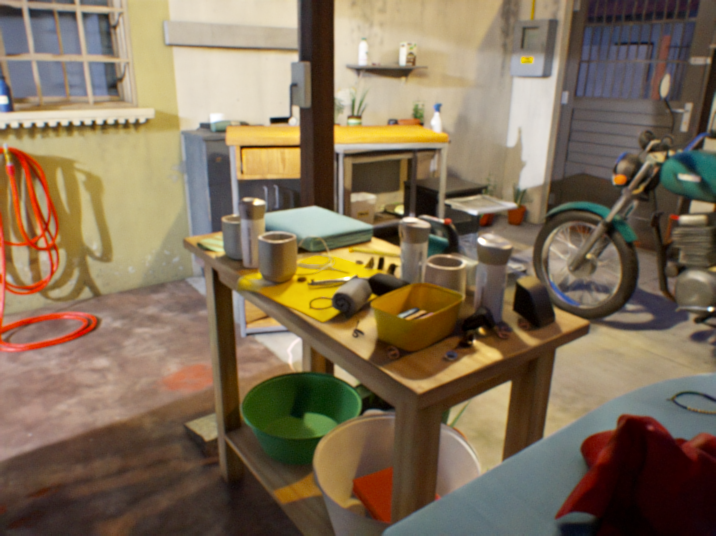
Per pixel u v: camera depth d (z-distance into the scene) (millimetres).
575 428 719
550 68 4576
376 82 4059
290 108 1838
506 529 559
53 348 2688
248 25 3338
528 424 1167
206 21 3239
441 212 2829
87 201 3127
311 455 1606
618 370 2575
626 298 2840
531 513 579
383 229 4493
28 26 2755
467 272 1192
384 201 4418
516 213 4878
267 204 3397
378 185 4337
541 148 4815
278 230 1593
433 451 988
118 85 3200
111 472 1881
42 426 2113
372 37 3934
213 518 1698
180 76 3238
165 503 1753
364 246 1560
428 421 955
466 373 919
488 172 5053
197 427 2119
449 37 4348
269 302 1221
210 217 3241
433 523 565
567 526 563
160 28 3104
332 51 1826
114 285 3345
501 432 2122
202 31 3191
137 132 3183
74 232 3132
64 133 2968
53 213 3026
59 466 1905
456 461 1449
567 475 634
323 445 1420
